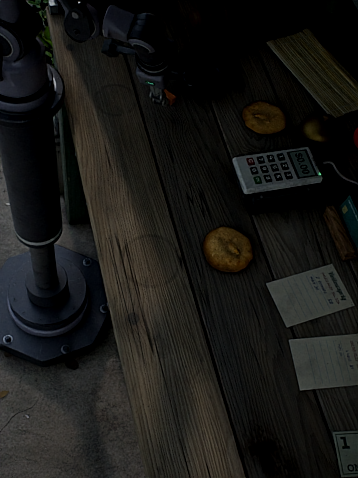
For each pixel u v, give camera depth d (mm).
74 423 1857
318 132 1303
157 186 1246
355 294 1165
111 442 1839
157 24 1055
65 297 1935
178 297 1127
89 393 1906
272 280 1164
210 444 1002
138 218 1204
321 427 1033
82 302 1932
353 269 1194
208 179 1268
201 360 1071
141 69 1161
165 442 996
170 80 1396
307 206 1256
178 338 1088
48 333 1917
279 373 1074
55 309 1912
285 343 1103
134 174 1256
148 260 1160
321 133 1302
